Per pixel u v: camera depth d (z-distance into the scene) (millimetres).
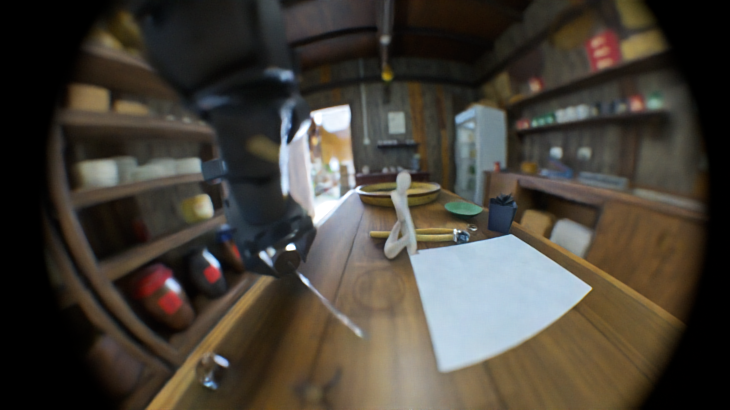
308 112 136
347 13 820
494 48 1006
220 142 53
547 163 882
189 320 284
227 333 65
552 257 114
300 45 1140
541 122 770
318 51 1392
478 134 1425
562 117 534
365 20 950
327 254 222
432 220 329
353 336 91
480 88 1651
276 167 91
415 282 152
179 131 356
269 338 76
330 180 5947
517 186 993
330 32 1075
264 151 73
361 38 1262
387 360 69
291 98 73
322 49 1368
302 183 2114
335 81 1841
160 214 346
